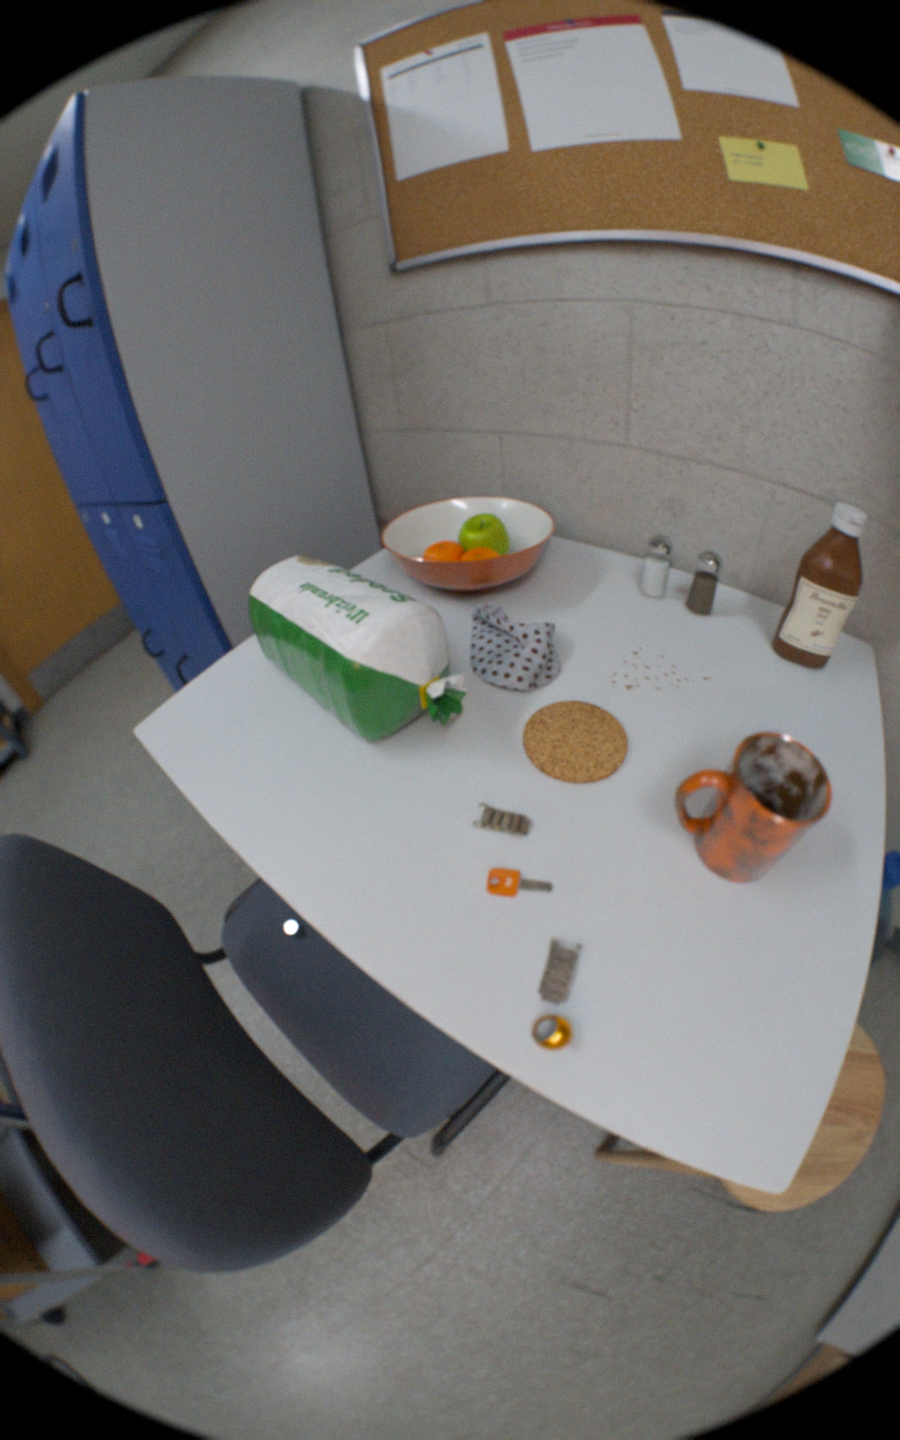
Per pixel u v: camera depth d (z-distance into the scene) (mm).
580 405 552
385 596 390
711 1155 164
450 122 236
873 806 308
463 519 686
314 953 550
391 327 609
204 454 586
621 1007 250
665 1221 452
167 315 402
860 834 294
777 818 228
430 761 415
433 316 558
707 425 460
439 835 361
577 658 493
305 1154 237
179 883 1129
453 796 386
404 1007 493
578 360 501
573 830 349
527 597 590
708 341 375
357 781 408
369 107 223
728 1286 268
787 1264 250
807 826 222
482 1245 481
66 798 1399
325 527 858
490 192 333
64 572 1765
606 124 172
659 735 405
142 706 1729
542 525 608
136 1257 325
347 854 356
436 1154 579
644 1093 207
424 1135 672
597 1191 540
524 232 371
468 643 532
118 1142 133
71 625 1913
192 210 298
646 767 382
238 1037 358
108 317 337
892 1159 324
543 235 360
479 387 621
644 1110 198
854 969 220
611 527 667
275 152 290
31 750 1639
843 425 332
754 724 398
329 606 390
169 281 366
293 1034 482
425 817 374
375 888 334
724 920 277
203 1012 348
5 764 1597
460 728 439
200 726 486
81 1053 175
